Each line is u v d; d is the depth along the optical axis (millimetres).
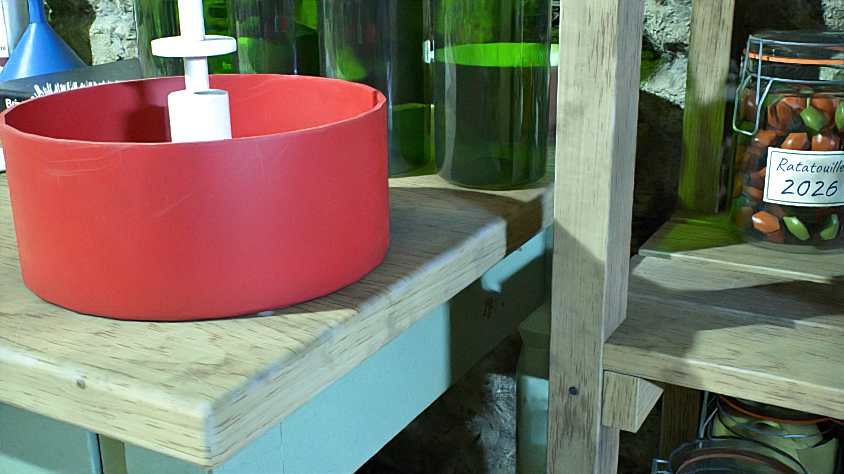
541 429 903
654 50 878
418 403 663
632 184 569
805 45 662
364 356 468
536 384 889
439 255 533
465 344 718
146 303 445
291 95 602
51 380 410
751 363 534
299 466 541
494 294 754
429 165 725
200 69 504
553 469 605
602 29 509
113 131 588
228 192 432
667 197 906
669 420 879
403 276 502
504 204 624
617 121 525
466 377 1057
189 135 505
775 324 597
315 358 429
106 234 436
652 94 872
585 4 510
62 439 517
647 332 576
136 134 597
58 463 525
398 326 494
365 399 597
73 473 521
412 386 651
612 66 513
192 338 431
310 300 472
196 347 422
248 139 429
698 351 550
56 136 552
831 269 673
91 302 452
